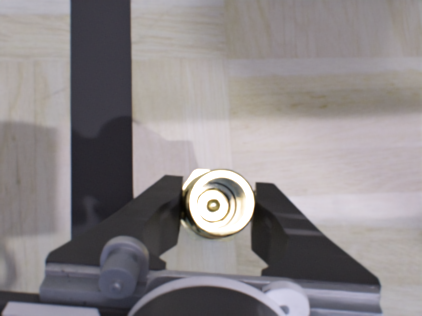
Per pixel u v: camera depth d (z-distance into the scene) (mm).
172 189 261
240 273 326
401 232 339
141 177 325
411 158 344
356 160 340
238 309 164
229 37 340
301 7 347
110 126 326
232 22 341
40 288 194
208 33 338
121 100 328
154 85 332
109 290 185
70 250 210
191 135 331
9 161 318
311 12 347
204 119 333
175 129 330
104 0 333
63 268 201
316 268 211
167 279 182
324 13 348
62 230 317
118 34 332
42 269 314
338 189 337
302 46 344
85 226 319
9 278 311
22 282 312
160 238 253
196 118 332
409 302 335
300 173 336
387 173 342
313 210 334
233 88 337
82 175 321
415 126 347
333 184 337
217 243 326
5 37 325
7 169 317
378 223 338
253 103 337
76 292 194
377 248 336
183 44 336
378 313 194
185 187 287
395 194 341
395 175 342
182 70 334
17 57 325
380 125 344
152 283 183
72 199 319
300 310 180
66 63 327
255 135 335
